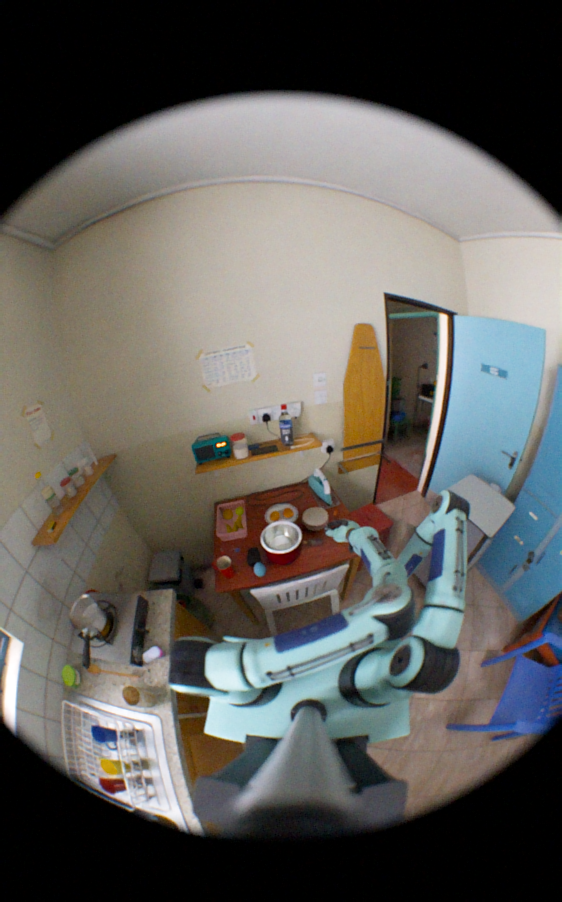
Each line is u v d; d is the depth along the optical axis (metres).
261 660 0.263
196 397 1.114
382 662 0.290
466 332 1.074
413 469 2.715
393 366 3.174
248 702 0.294
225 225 0.623
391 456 3.074
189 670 0.245
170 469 1.289
